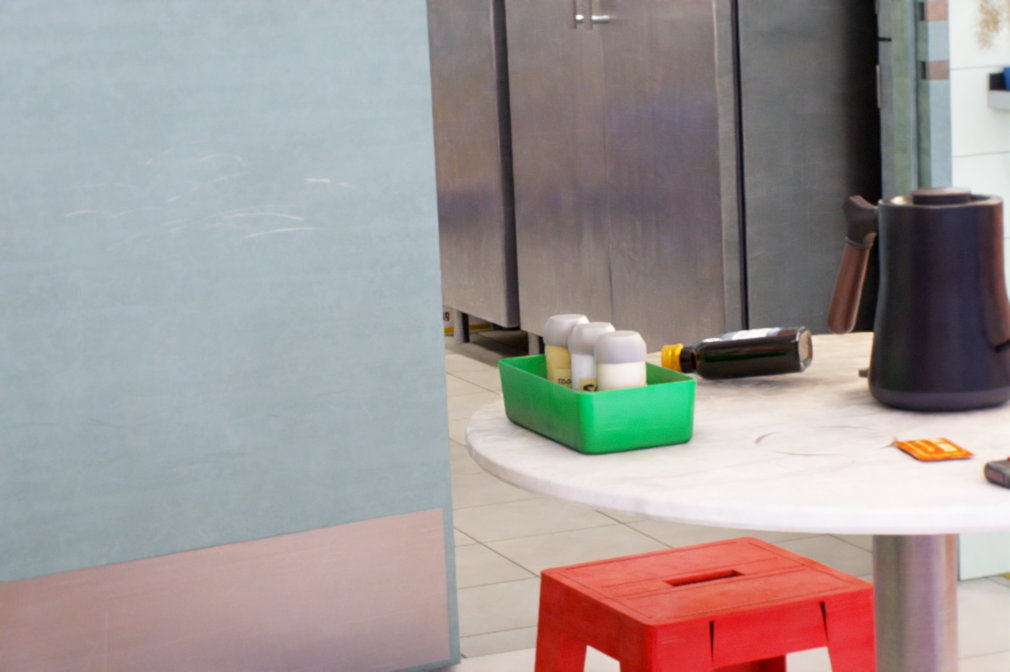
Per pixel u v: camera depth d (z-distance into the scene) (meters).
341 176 3.885
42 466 3.702
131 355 3.750
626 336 2.132
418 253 3.966
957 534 4.465
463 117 6.793
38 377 3.683
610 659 4.106
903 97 4.411
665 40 5.603
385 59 3.898
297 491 3.911
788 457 2.073
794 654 4.085
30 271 3.658
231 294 3.818
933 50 4.319
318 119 3.855
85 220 3.690
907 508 1.885
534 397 2.199
